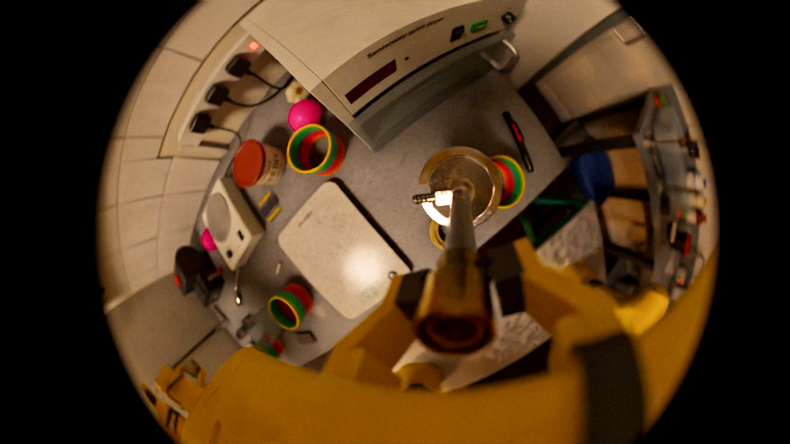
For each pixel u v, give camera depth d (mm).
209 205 277
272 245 346
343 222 312
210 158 273
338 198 304
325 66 93
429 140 297
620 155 645
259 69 206
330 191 302
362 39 88
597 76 429
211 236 313
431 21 89
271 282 365
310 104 249
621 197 769
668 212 212
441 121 289
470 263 56
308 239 320
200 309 374
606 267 1216
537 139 284
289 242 323
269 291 371
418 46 118
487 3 75
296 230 318
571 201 523
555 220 1153
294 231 318
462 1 73
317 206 308
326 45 88
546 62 175
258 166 240
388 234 332
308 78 95
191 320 314
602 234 1152
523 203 312
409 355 560
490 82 266
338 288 338
